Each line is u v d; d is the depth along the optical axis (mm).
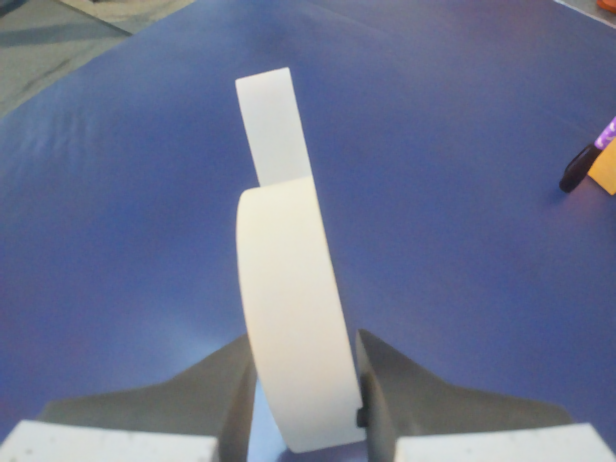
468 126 382
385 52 445
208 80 408
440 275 294
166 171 340
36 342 255
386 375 90
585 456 58
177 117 377
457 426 69
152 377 247
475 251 306
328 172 344
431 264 299
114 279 283
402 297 284
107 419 67
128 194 325
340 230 312
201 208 320
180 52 436
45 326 261
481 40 470
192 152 352
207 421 69
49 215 312
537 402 75
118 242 300
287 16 482
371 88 408
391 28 474
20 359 247
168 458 58
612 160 325
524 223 322
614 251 310
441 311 279
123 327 264
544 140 377
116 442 60
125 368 249
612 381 252
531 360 260
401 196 332
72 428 62
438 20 491
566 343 267
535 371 256
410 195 333
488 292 287
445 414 72
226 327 268
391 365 96
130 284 282
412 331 270
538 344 266
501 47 465
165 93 396
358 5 503
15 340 254
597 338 269
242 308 275
